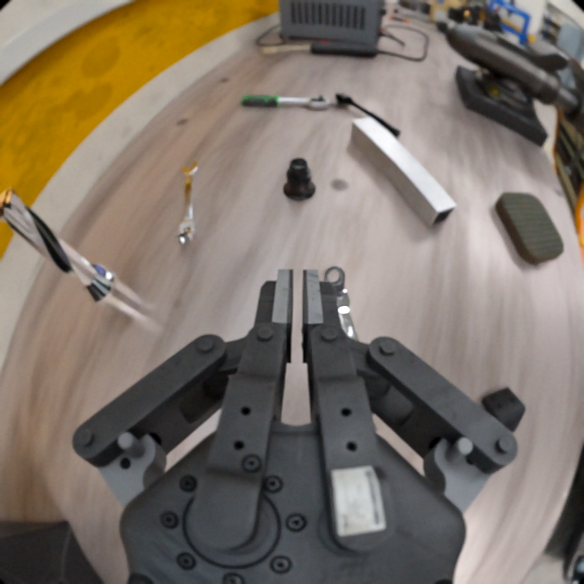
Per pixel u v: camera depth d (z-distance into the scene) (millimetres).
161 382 72
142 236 337
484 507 185
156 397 67
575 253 296
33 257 322
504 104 396
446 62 588
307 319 95
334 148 381
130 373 267
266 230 326
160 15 308
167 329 285
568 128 636
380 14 481
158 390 69
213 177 369
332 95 452
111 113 367
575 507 583
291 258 310
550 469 183
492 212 327
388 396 90
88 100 302
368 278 296
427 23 924
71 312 300
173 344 278
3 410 241
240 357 87
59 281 321
